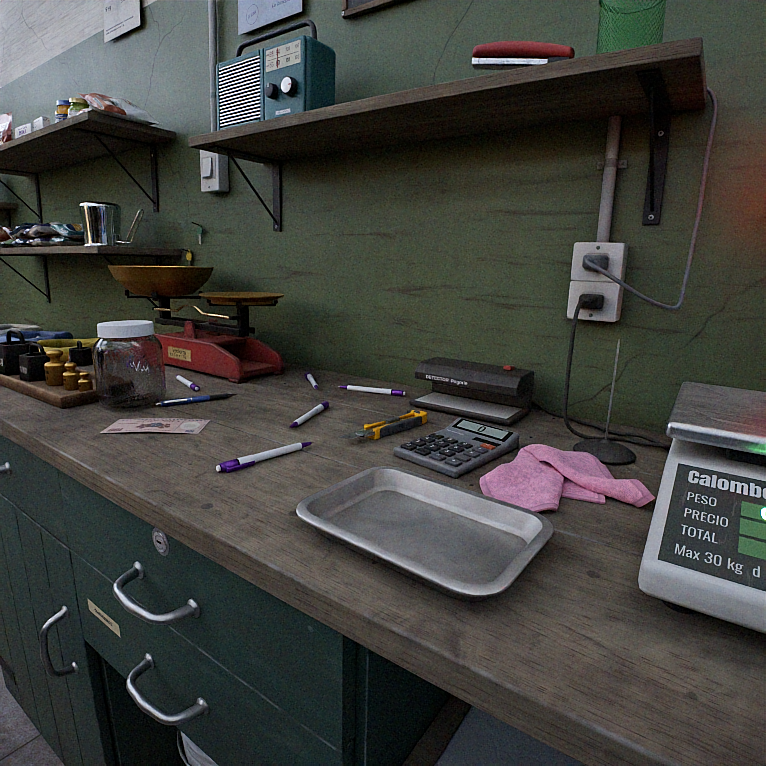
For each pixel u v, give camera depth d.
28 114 1.850
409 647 0.326
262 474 0.571
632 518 0.491
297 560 0.406
